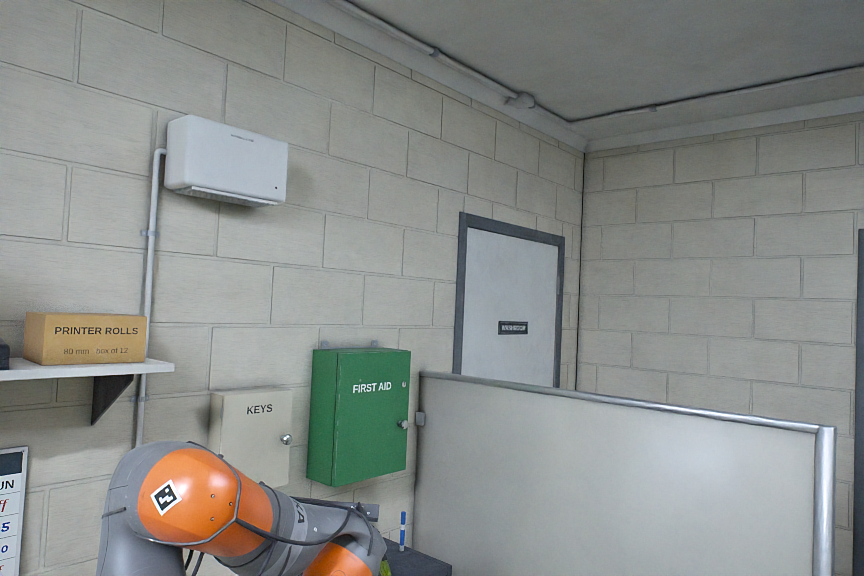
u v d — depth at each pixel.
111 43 1.569
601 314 3.435
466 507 2.284
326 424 1.996
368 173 2.261
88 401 1.538
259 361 1.910
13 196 1.409
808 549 1.559
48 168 1.462
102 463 1.561
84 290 1.525
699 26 2.083
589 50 2.307
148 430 1.650
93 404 1.533
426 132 2.500
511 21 2.105
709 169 3.092
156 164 1.637
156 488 0.782
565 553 2.005
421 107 2.476
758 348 2.896
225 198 1.736
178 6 1.703
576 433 2.004
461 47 2.331
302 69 2.024
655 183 3.273
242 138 1.709
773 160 2.901
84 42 1.521
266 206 1.923
